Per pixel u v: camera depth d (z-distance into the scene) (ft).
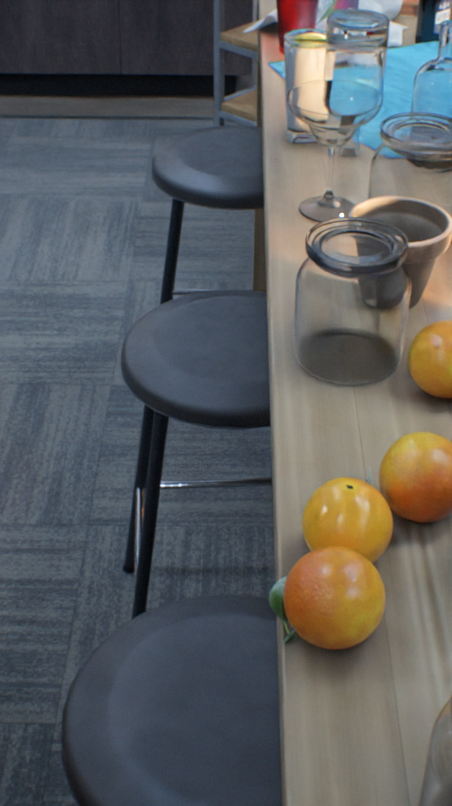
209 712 3.690
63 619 6.919
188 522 7.636
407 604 2.922
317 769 2.515
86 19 13.220
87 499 7.823
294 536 3.128
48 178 12.017
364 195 4.867
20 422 8.535
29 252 10.693
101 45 13.399
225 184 6.968
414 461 3.037
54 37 13.351
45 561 7.327
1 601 7.039
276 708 3.704
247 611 4.064
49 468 8.094
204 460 8.175
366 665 2.757
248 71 13.561
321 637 2.683
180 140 7.477
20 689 6.481
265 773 3.502
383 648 2.801
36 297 10.023
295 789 2.473
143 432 6.387
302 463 3.387
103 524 7.617
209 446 8.307
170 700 3.729
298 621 2.700
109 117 13.388
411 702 2.666
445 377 3.512
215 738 3.607
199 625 3.997
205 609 4.076
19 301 9.966
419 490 3.024
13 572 7.245
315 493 2.973
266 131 5.429
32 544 7.456
